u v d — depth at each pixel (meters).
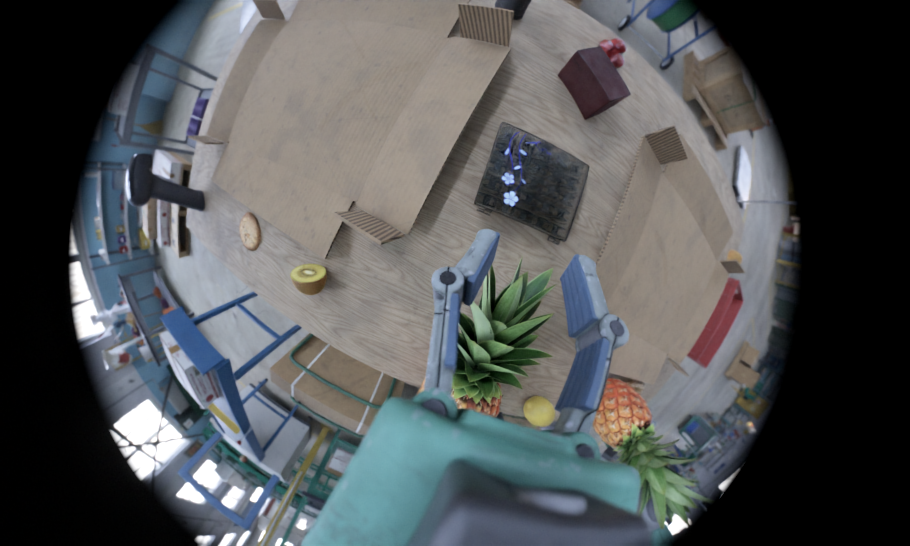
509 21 0.105
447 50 0.156
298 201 0.209
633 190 0.165
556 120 0.173
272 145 0.199
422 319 0.247
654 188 0.169
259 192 0.205
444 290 0.075
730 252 0.158
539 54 0.149
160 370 1.433
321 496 0.819
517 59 0.156
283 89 0.176
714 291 0.179
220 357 0.506
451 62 0.158
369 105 0.183
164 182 0.137
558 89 0.161
